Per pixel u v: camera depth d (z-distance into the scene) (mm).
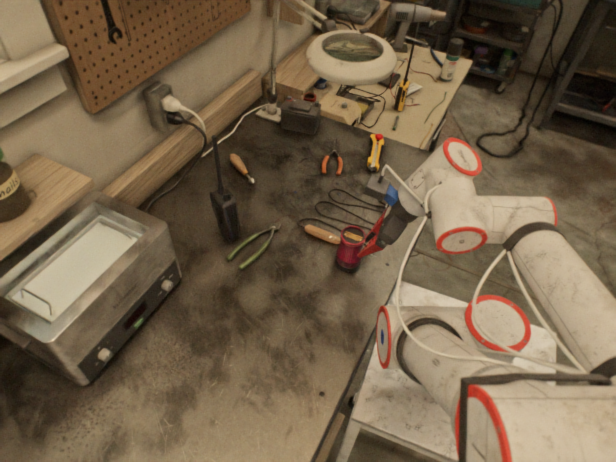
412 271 2193
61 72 867
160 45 1040
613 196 2618
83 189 831
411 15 1956
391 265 1075
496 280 2177
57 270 844
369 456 1627
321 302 998
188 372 878
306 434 811
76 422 808
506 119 3100
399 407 904
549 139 2966
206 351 909
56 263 854
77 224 894
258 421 822
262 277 1036
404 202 836
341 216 1176
